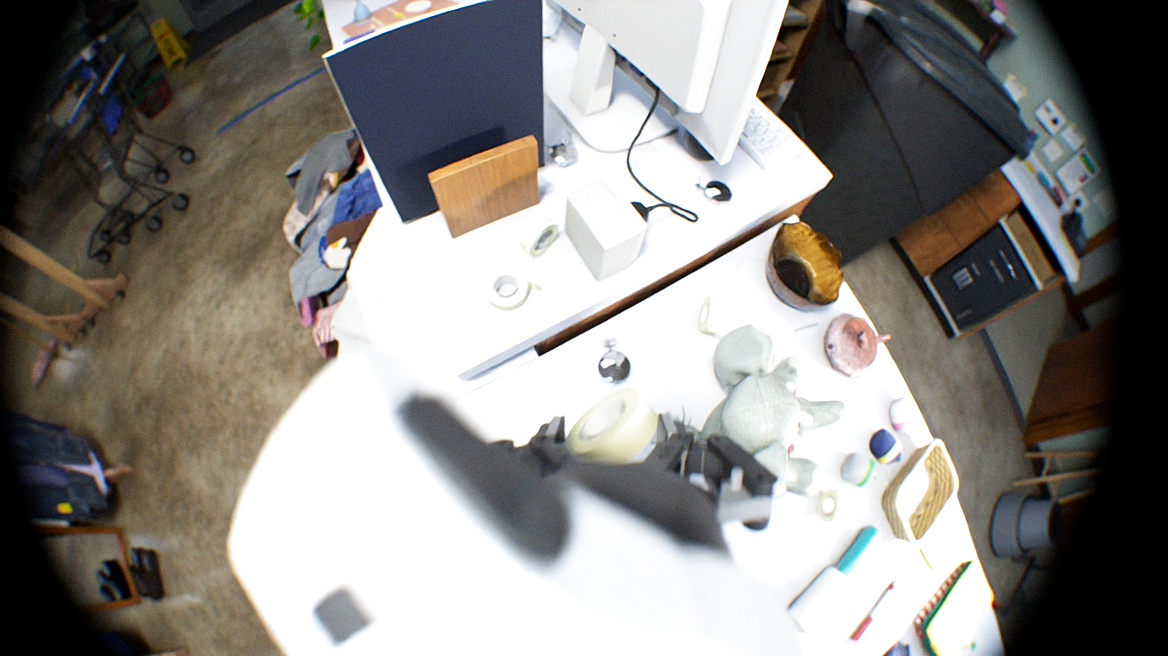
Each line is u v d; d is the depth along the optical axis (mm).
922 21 560
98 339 1408
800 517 494
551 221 544
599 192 509
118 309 1493
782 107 1318
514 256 576
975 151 652
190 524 1106
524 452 198
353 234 1192
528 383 578
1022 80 753
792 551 473
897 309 1564
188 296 1537
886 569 438
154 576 925
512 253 578
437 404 60
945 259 1352
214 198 1785
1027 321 1549
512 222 598
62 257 1660
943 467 468
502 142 535
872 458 522
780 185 645
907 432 508
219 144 1977
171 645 820
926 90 600
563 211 607
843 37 815
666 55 434
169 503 1126
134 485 1123
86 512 751
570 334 616
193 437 1268
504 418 558
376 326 606
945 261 1355
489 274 565
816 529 483
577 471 115
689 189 630
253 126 2017
